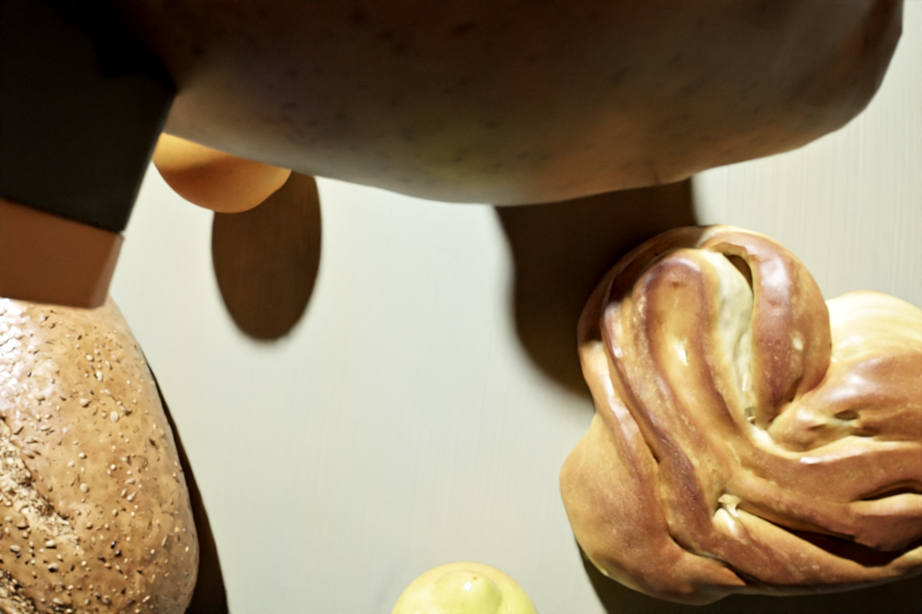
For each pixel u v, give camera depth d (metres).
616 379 0.204
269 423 0.293
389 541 0.267
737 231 0.198
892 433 0.156
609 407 0.203
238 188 0.253
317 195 0.290
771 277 0.179
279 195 0.298
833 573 0.165
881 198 0.202
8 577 0.223
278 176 0.264
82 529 0.234
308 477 0.284
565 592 0.236
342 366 0.280
